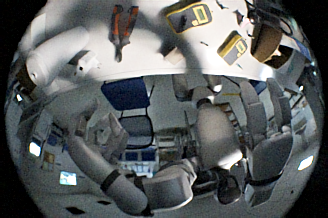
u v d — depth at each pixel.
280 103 0.068
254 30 0.163
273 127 3.114
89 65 0.231
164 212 2.121
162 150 2.674
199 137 0.399
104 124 0.184
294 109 0.980
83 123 0.124
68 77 0.217
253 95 0.100
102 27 0.173
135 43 0.240
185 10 0.149
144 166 3.940
